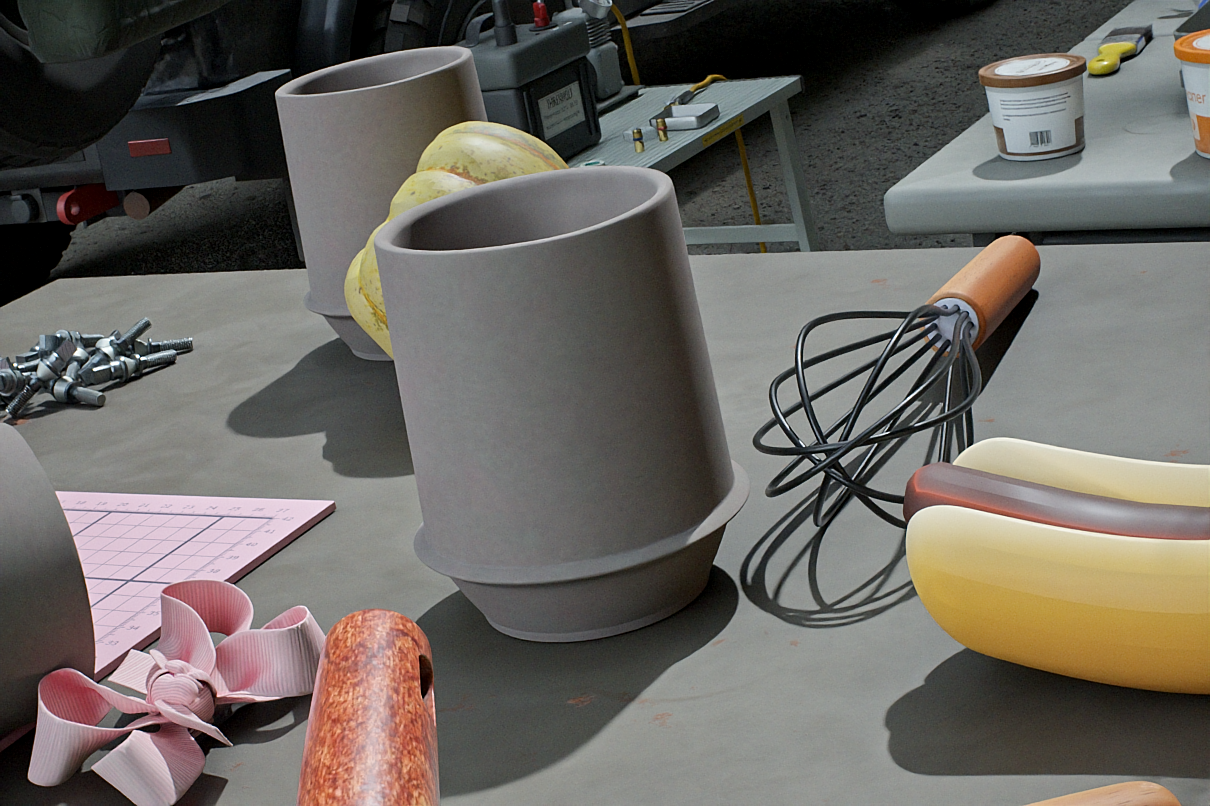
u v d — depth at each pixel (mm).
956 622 476
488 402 530
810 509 619
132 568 662
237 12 3876
